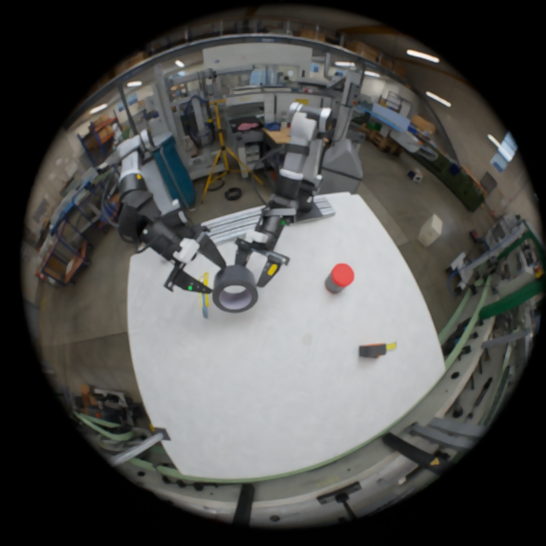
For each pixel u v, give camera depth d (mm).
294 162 325
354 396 383
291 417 354
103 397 514
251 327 480
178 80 677
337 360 441
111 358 876
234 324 480
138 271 534
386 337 471
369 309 517
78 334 836
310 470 329
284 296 529
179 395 352
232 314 494
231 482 249
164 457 349
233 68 883
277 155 1304
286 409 367
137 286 505
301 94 1094
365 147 2967
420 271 1502
